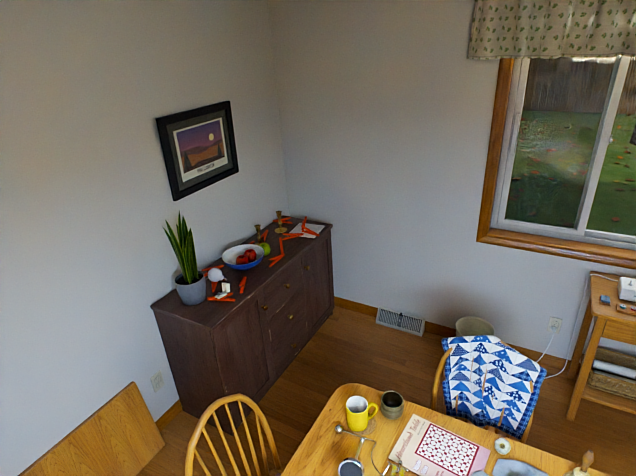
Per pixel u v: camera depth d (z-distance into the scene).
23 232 1.571
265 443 2.287
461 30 2.128
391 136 2.553
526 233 2.454
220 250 2.589
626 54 1.826
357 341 2.988
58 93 1.593
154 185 2.062
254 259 2.431
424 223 2.696
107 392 2.034
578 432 2.247
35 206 1.592
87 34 1.649
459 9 2.093
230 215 2.614
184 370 2.285
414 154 2.531
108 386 2.033
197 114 2.181
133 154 1.927
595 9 1.795
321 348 2.942
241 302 2.130
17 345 1.624
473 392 1.672
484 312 2.761
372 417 1.504
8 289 1.560
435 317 2.971
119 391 2.097
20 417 1.684
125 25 1.782
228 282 2.307
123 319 2.041
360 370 2.735
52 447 1.823
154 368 2.278
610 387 2.201
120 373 2.083
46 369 1.744
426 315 3.002
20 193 1.538
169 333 2.190
